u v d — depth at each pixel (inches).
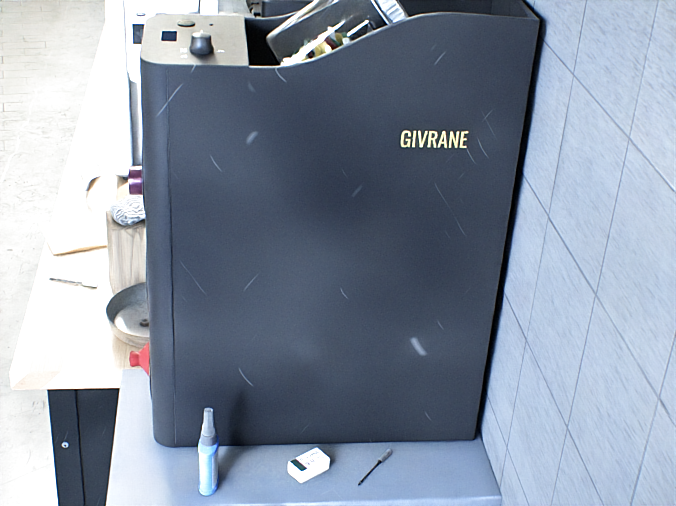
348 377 49.19
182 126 42.06
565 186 40.25
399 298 47.29
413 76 42.07
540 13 43.21
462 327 48.47
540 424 43.37
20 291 123.96
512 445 47.37
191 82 41.19
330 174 43.84
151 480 48.45
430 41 41.41
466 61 41.99
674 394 30.89
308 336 47.79
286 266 45.82
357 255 45.94
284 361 48.34
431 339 48.62
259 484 48.64
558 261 41.08
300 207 44.46
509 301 47.78
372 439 51.22
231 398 49.06
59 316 60.50
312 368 48.71
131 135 75.37
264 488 48.43
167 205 43.75
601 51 36.53
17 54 194.82
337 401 49.83
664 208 31.53
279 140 42.82
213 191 43.64
